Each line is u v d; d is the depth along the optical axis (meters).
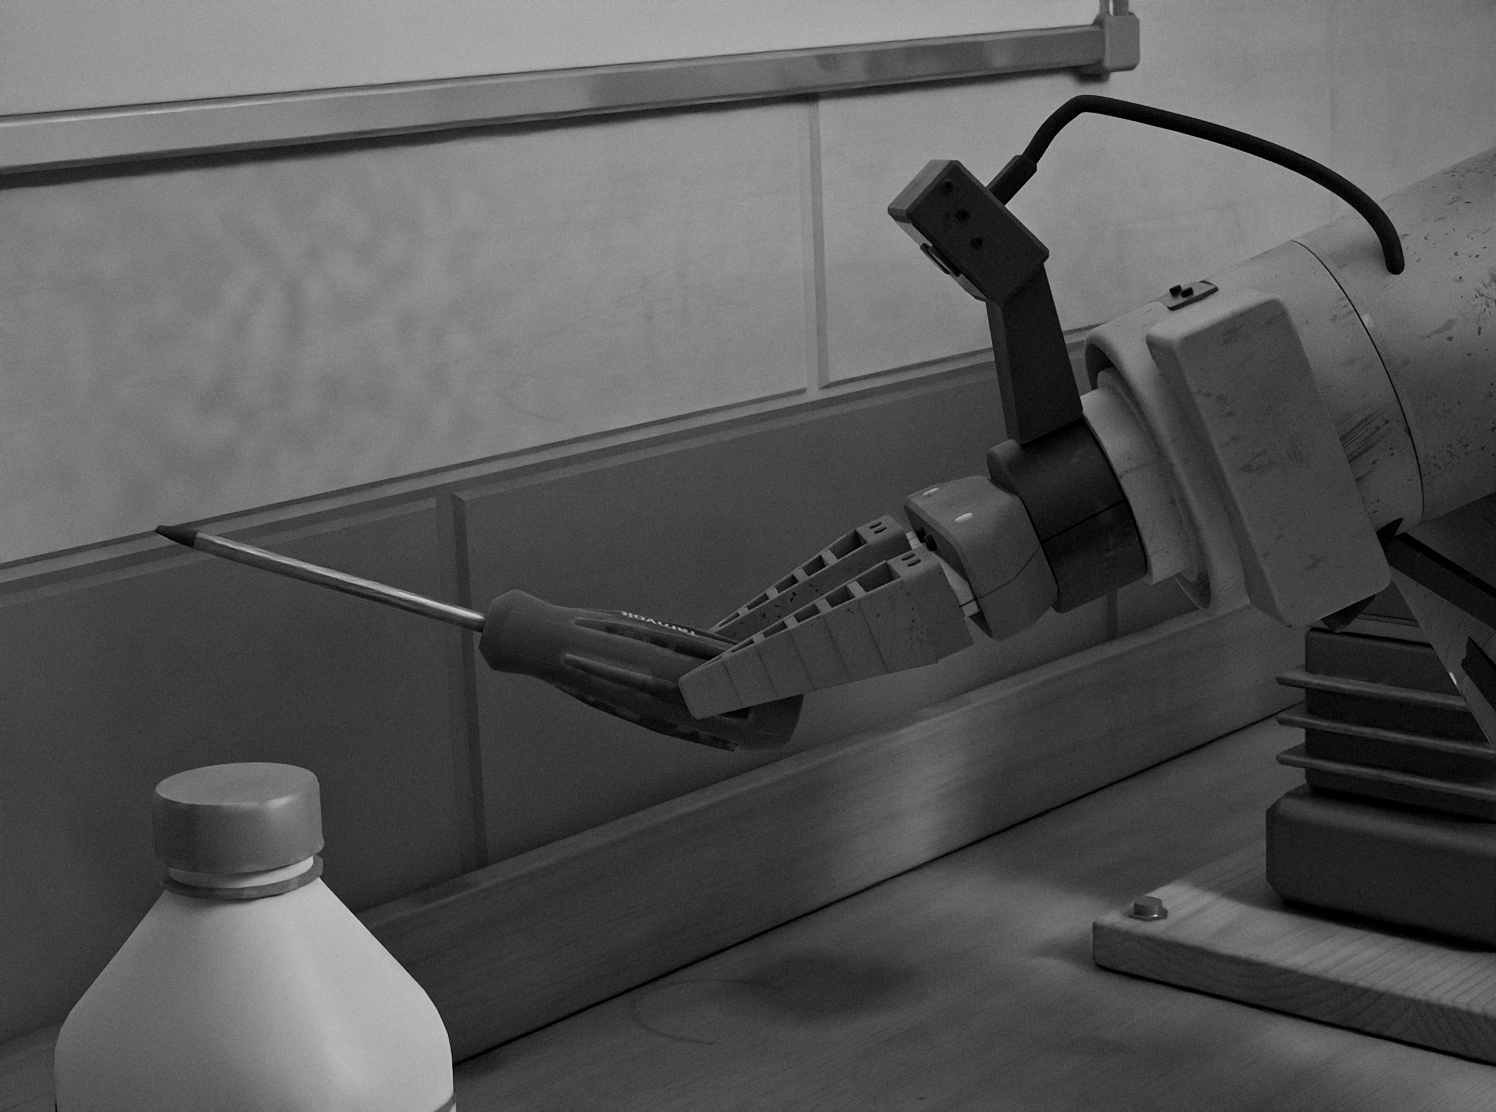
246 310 1.020
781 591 0.920
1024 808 1.387
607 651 0.868
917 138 1.297
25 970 0.981
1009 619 0.833
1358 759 1.158
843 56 1.220
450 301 1.093
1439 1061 1.078
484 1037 1.124
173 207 0.990
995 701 1.359
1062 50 1.340
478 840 1.141
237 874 0.657
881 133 1.277
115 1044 0.662
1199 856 1.329
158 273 0.989
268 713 1.049
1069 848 1.350
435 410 1.094
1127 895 1.280
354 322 1.058
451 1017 1.109
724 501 1.226
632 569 1.187
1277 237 1.542
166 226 0.989
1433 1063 1.076
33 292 0.951
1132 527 0.862
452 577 1.115
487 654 0.871
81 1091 0.668
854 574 0.902
